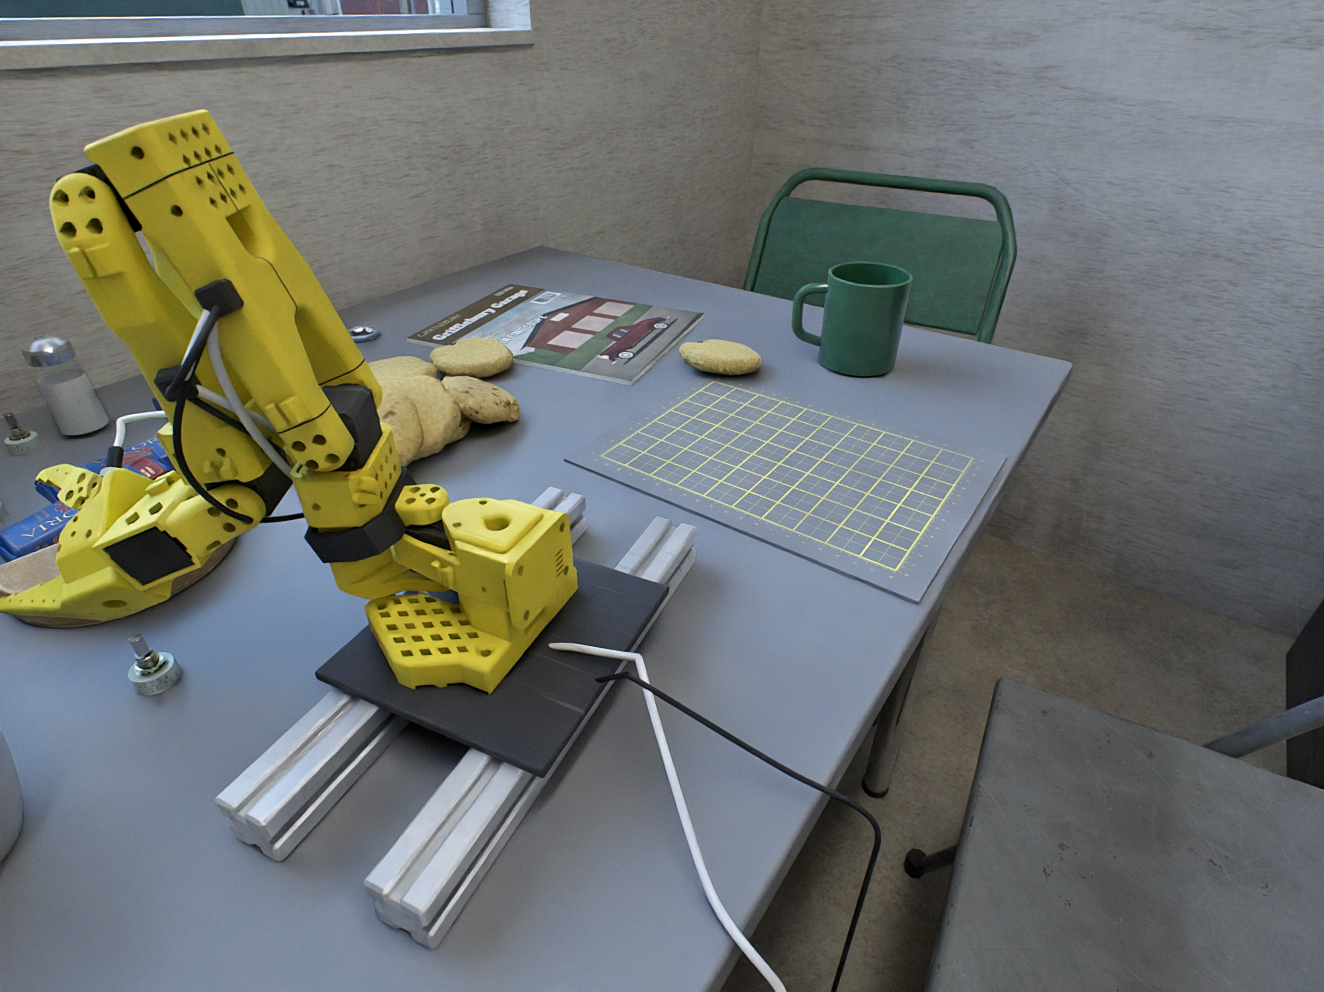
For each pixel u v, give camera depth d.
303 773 0.325
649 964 0.288
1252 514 1.388
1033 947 0.563
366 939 0.296
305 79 0.816
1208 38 1.129
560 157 1.168
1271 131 1.135
